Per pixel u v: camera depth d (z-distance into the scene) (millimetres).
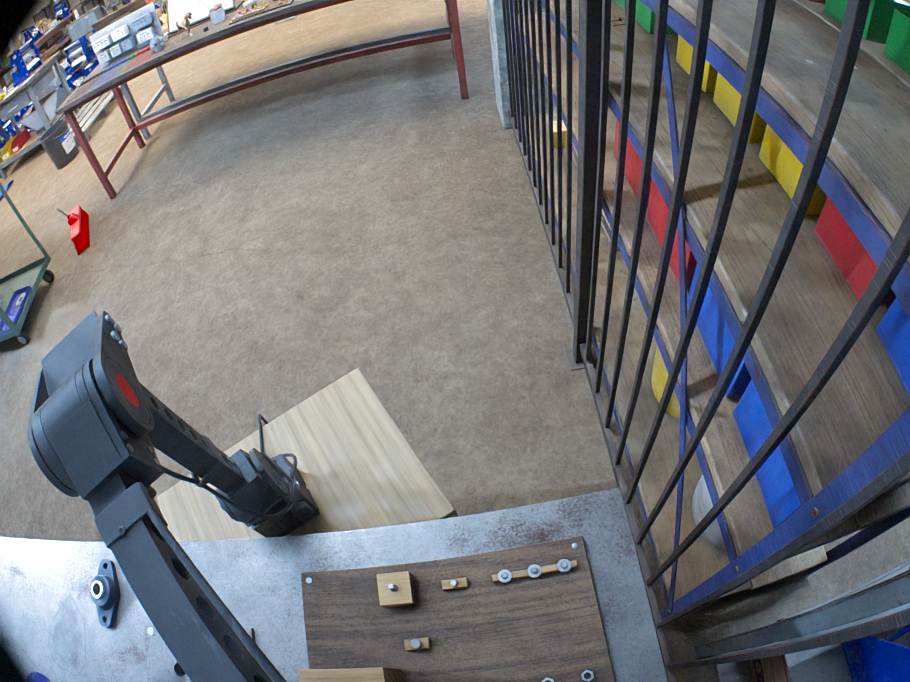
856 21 250
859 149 365
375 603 588
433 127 2537
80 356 298
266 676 236
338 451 823
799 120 413
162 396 1704
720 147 818
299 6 1992
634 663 542
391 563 627
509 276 1928
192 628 217
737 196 744
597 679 527
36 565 583
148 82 3737
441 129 2520
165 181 2553
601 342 1317
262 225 2199
